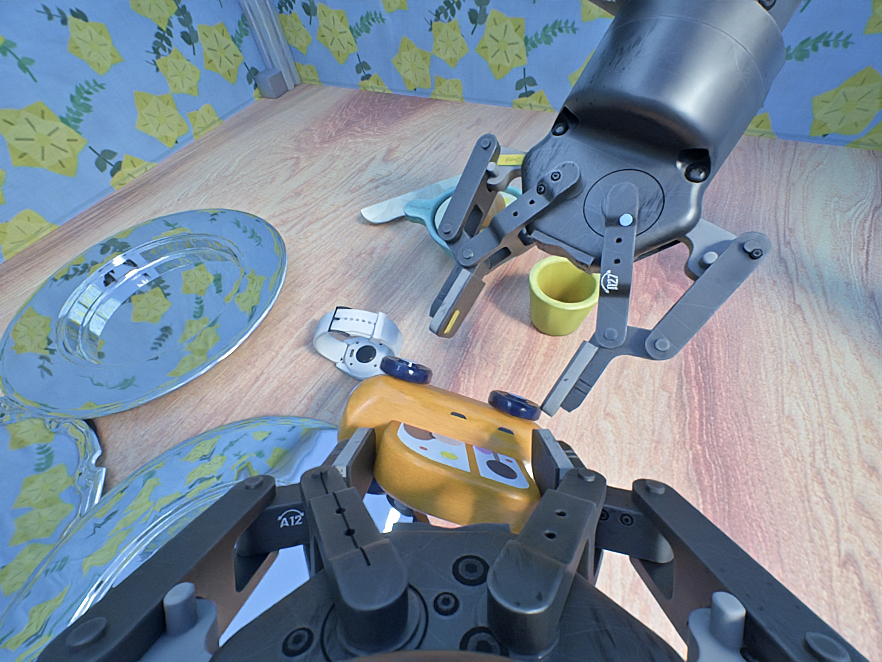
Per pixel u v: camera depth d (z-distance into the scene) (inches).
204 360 11.71
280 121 24.13
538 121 21.84
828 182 16.61
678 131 5.17
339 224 17.06
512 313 13.25
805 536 8.67
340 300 14.18
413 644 2.38
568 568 2.69
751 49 4.92
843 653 2.21
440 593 2.77
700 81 4.94
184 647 2.62
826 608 7.87
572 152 6.46
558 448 5.26
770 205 15.91
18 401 11.25
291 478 9.38
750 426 10.29
